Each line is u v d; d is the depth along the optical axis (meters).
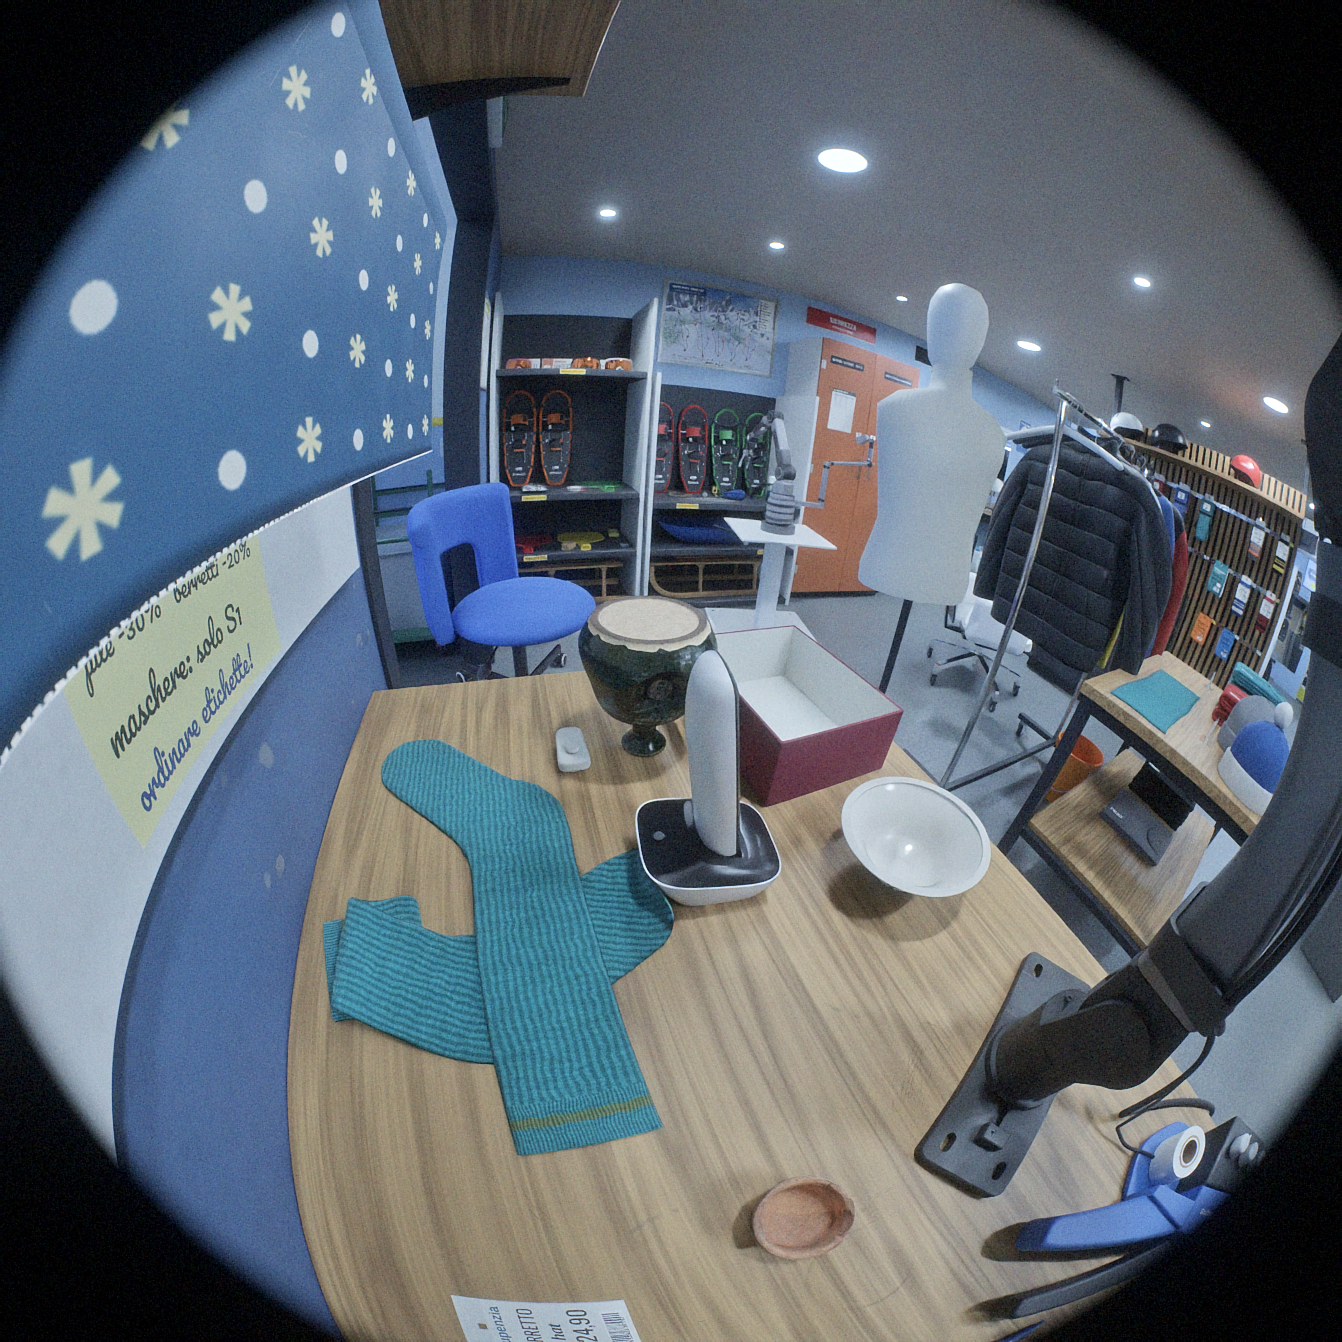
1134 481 0.876
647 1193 0.132
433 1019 0.201
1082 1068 0.109
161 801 0.109
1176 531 1.057
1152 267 0.637
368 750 0.410
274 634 0.244
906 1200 0.114
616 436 2.918
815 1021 0.233
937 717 2.207
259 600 0.223
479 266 1.380
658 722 0.405
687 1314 0.059
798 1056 0.212
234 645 0.192
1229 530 1.408
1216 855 1.150
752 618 3.075
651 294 2.482
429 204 0.153
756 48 0.400
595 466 2.976
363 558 0.478
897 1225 0.100
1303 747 0.051
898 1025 0.225
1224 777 0.546
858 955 0.276
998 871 0.336
